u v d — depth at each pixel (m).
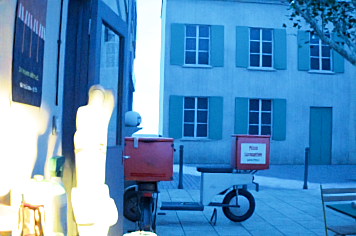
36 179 1.272
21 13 1.375
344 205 3.593
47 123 1.873
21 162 1.458
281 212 7.653
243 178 6.595
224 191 6.597
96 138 1.250
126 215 6.586
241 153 6.516
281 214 7.455
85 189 1.174
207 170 6.577
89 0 3.159
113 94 1.515
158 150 4.360
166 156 4.364
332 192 4.114
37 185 1.145
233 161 6.686
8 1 1.234
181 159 10.657
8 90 1.291
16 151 1.395
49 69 1.877
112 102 1.508
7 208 0.824
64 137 3.129
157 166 4.357
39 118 1.719
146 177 4.349
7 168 1.295
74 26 3.149
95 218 1.111
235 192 6.685
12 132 1.347
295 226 6.463
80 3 3.143
